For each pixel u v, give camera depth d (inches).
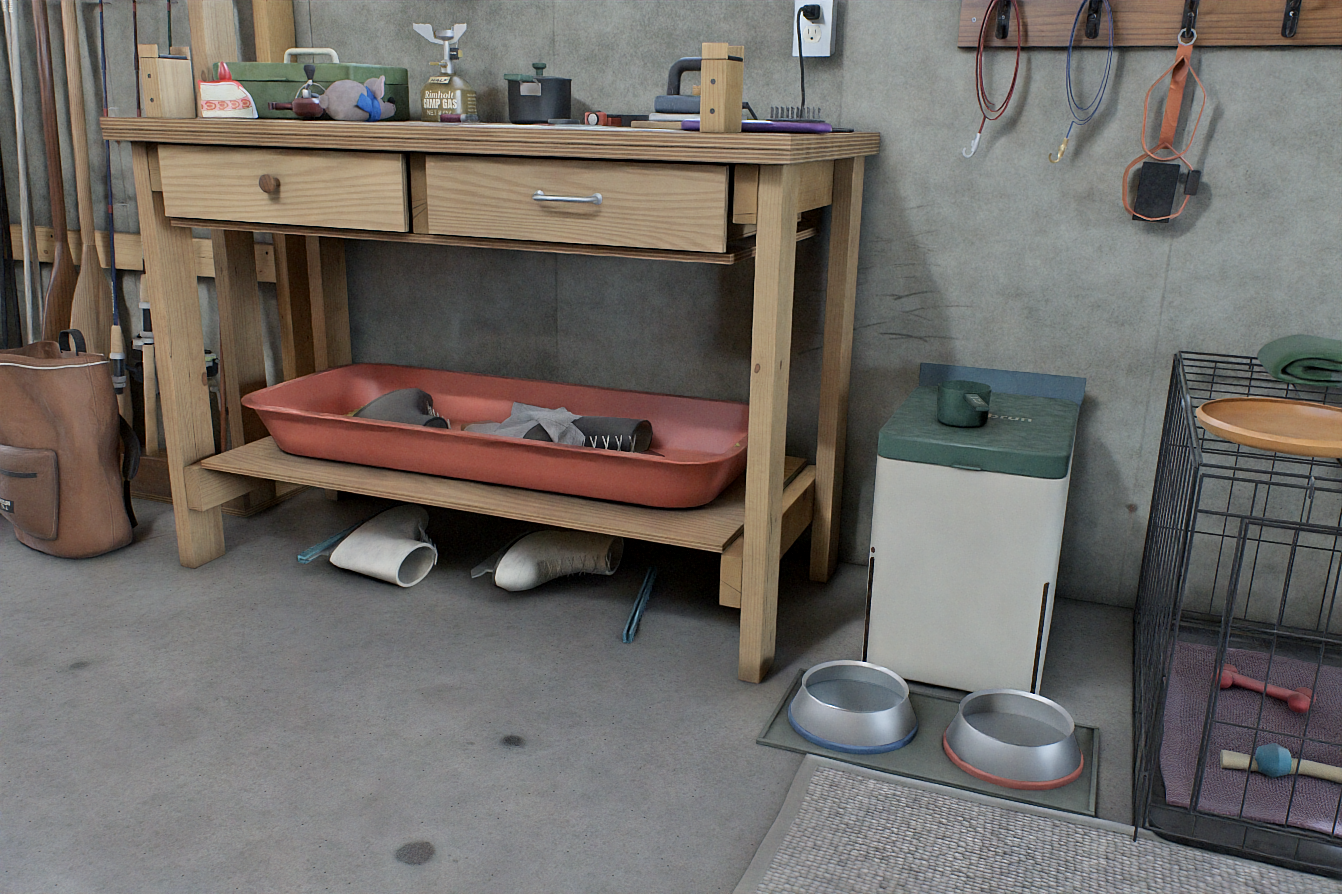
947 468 68.51
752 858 56.19
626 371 96.42
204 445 89.15
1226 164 75.62
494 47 92.95
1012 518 67.85
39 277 111.26
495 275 98.66
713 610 84.24
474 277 99.50
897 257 85.34
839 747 65.42
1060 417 74.14
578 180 67.85
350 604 84.03
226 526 99.12
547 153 67.19
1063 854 56.58
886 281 86.13
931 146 82.29
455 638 78.95
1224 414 59.10
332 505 104.88
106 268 115.29
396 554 86.32
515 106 86.01
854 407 89.75
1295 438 51.95
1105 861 56.02
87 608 82.52
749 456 69.31
